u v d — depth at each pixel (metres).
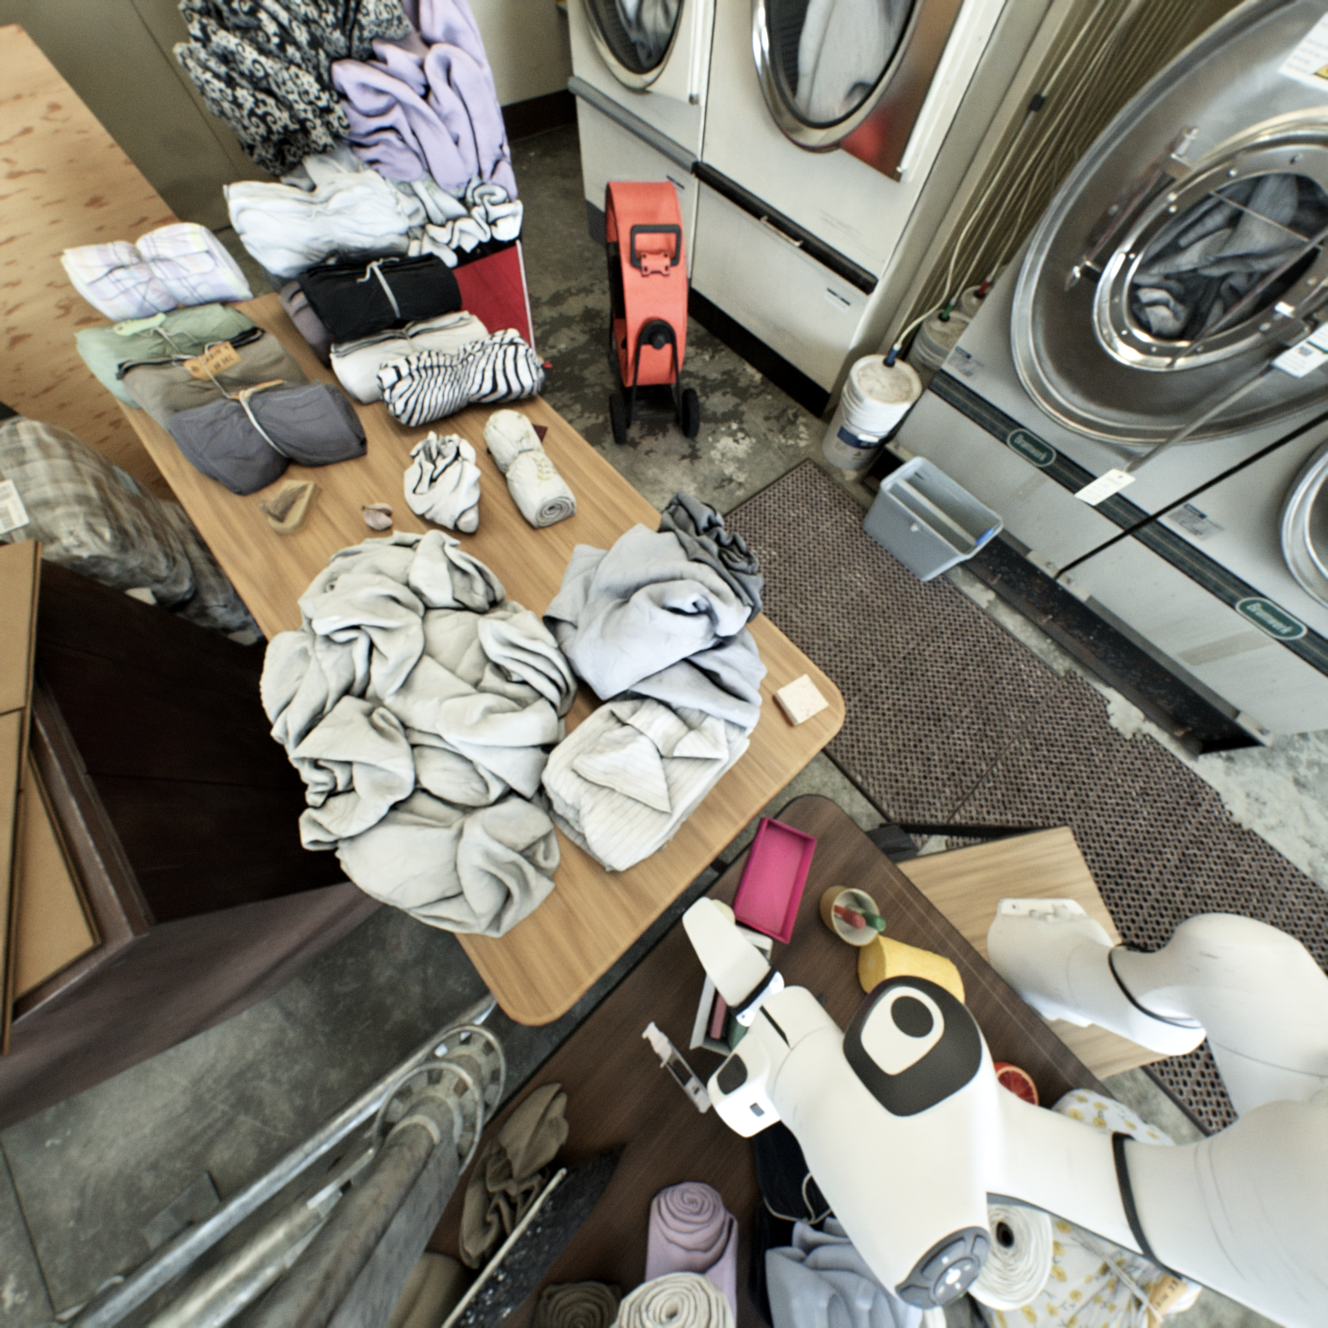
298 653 0.731
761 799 0.768
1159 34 1.592
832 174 1.541
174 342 0.949
